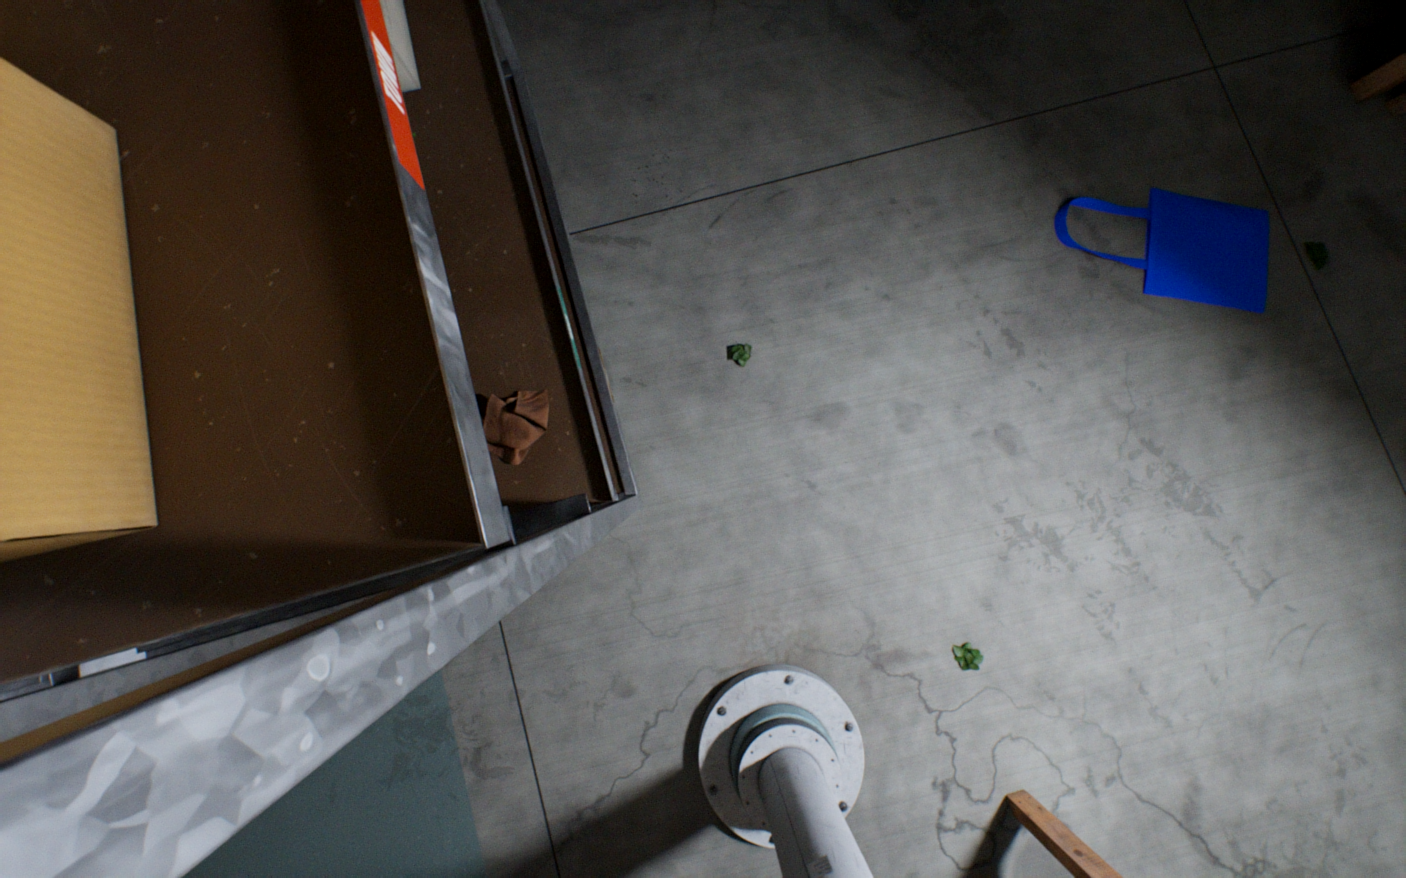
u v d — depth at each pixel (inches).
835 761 44.60
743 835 47.13
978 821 49.35
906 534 52.61
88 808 2.86
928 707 50.56
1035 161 58.04
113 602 10.34
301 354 11.04
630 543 51.98
